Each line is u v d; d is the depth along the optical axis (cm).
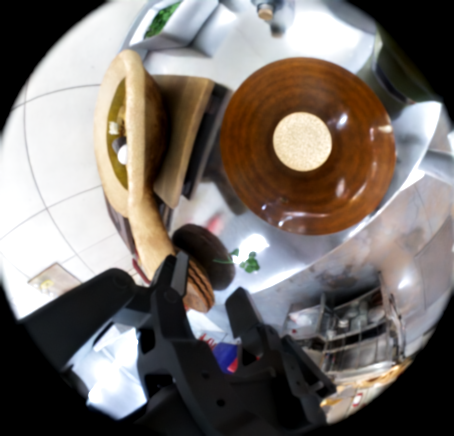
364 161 7.1
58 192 20.0
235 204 17.5
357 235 76.4
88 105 15.5
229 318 8.3
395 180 6.8
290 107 8.4
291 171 10.2
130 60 5.3
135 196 11.2
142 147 8.9
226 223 19.5
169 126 15.7
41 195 14.5
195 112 12.7
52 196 18.4
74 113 13.6
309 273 109.1
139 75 6.2
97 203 35.9
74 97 11.0
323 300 96.2
